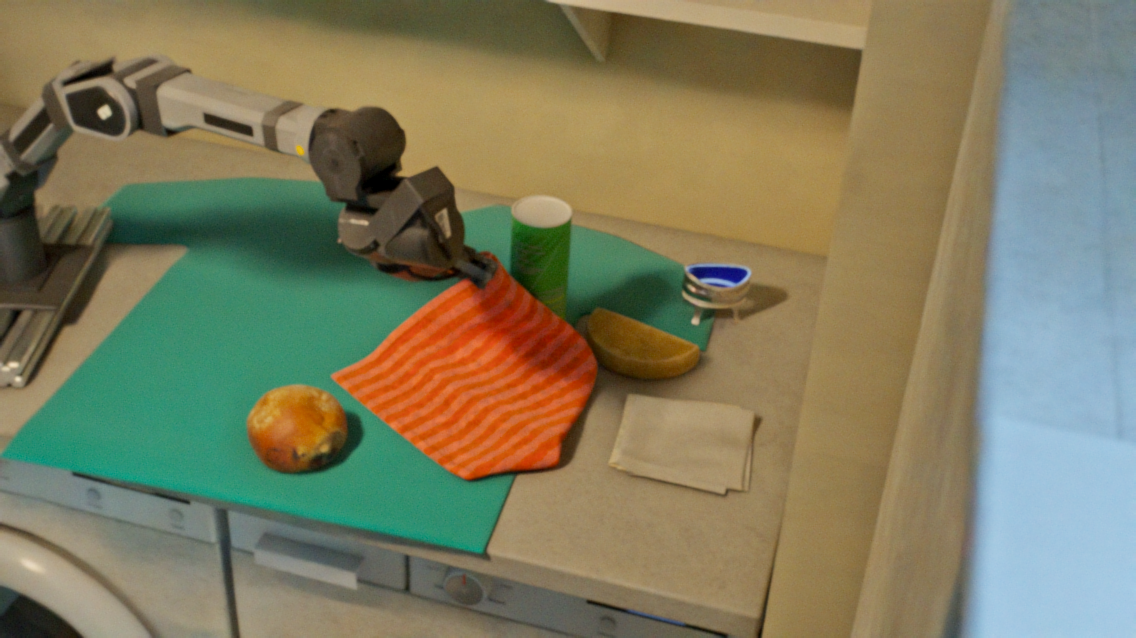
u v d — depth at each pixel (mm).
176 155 1968
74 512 1623
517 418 1467
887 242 953
